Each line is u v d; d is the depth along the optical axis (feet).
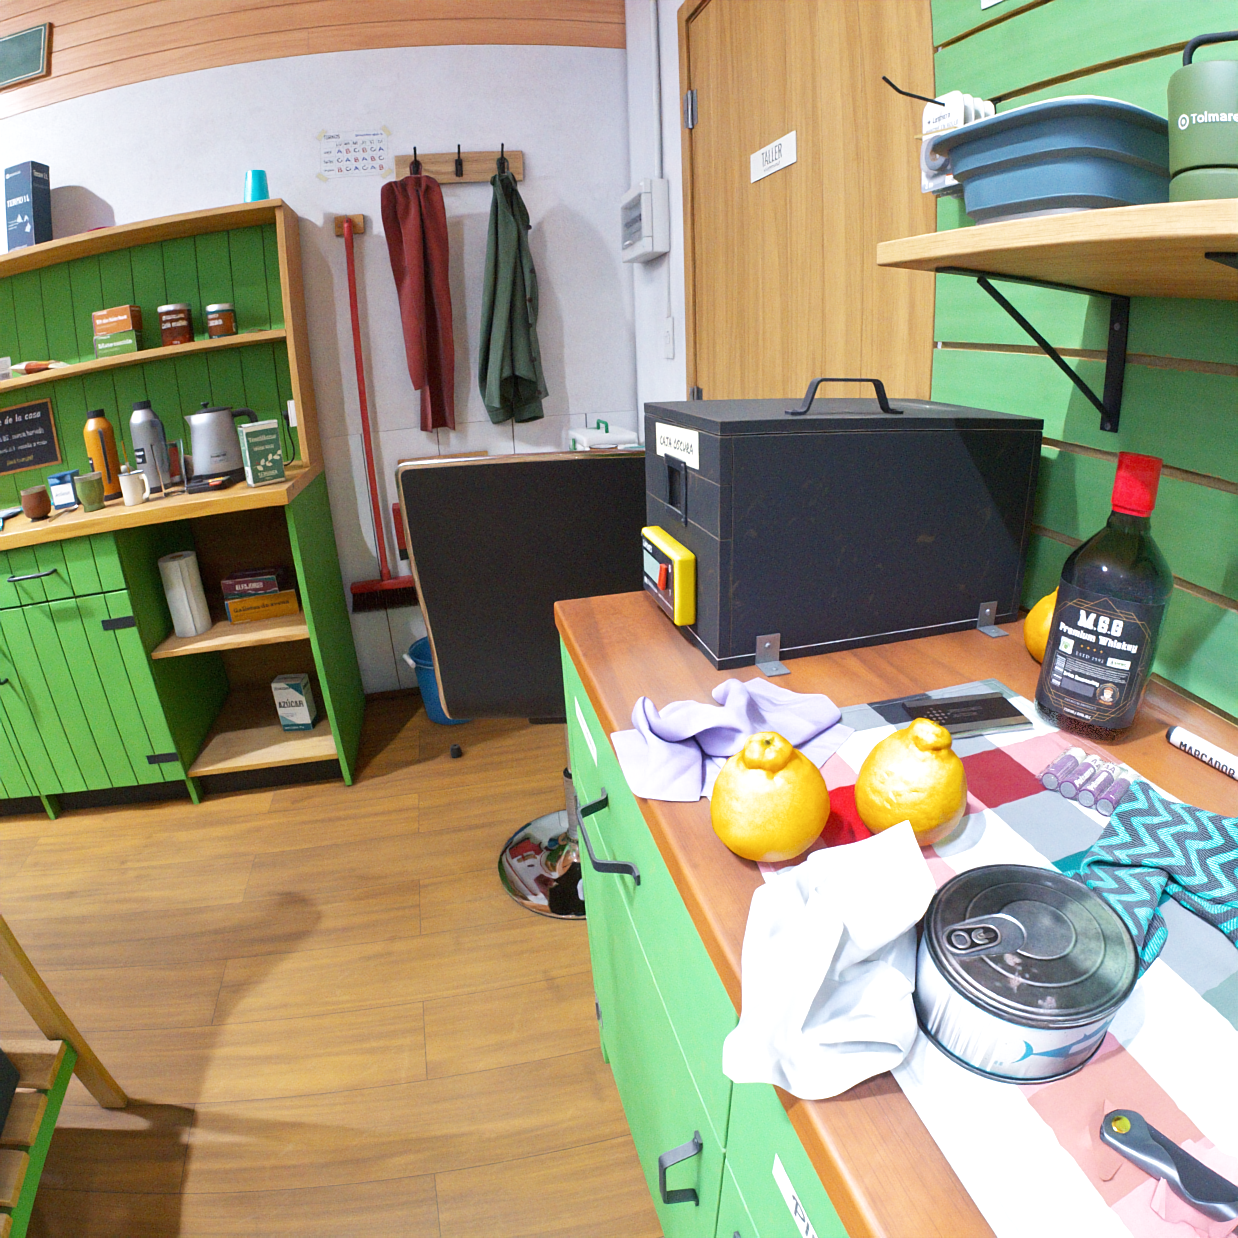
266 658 7.546
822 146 3.361
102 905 4.709
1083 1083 0.802
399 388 6.968
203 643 5.693
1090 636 1.569
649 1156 2.569
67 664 5.214
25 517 5.298
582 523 3.497
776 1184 1.027
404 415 7.086
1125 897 1.069
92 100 4.841
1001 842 1.325
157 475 5.657
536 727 7.507
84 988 3.905
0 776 5.317
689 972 1.443
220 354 6.249
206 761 6.137
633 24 5.841
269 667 7.593
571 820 5.276
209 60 5.091
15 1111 2.293
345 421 6.930
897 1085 0.858
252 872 5.257
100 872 5.074
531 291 6.696
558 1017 4.079
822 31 3.054
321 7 5.204
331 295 6.414
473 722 7.626
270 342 6.363
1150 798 1.314
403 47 5.618
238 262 5.967
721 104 4.401
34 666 5.110
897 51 2.572
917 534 2.155
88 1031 3.575
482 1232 2.762
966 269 1.630
